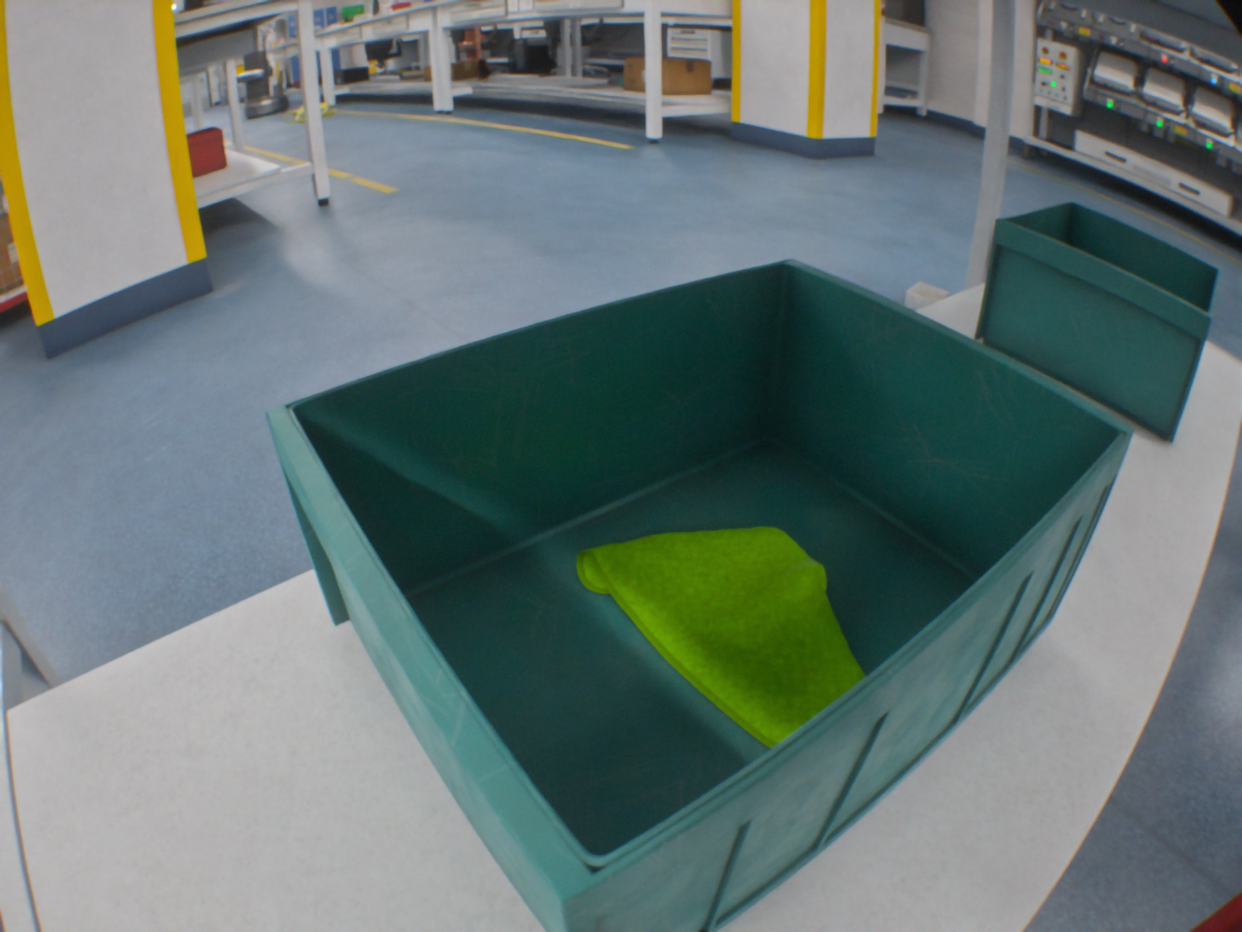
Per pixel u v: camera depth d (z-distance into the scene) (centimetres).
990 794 33.7
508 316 140.0
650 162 264.7
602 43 757.8
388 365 125.0
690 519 53.3
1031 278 70.7
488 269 163.4
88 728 38.2
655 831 17.7
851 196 227.4
